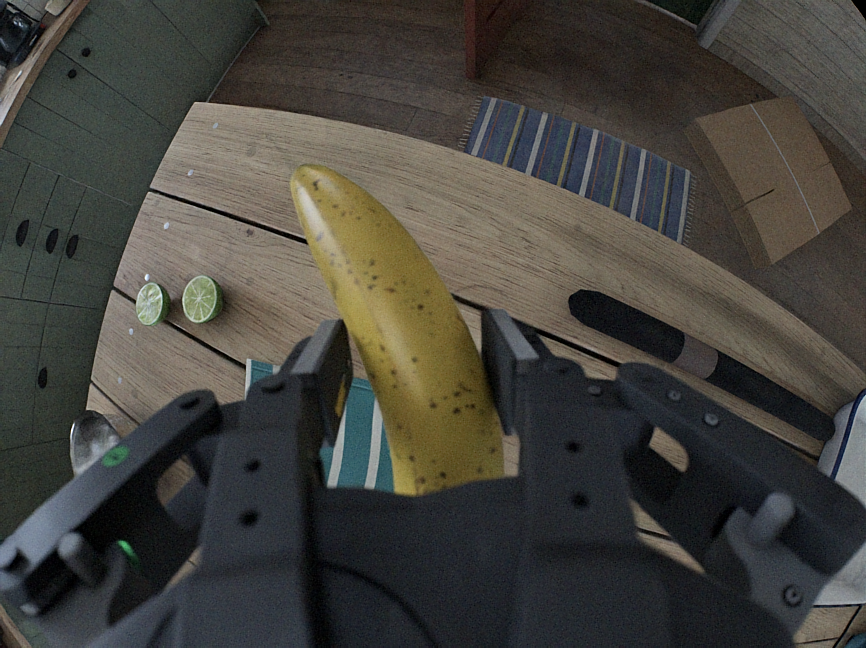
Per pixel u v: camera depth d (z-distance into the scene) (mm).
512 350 82
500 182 298
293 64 1332
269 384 68
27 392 904
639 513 269
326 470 302
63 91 650
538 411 50
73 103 715
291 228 318
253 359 317
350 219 98
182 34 980
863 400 195
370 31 1297
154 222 342
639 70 1147
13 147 567
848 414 210
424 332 92
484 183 299
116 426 274
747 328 264
